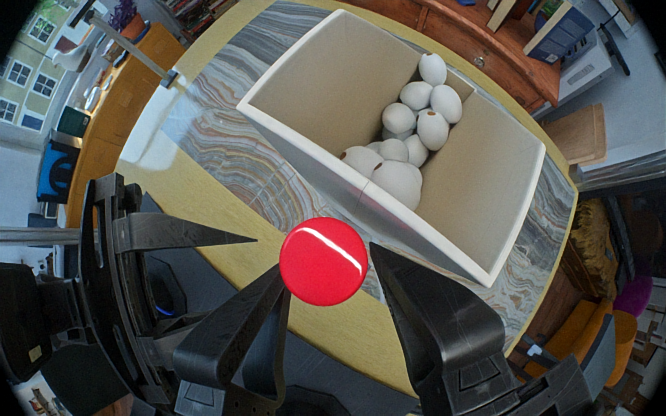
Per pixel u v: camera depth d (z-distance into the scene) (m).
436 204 0.142
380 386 0.329
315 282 0.065
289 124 0.090
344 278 0.065
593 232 0.497
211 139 0.400
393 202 0.053
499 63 0.367
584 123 0.316
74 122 0.484
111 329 0.065
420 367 0.066
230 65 0.407
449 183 0.140
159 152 0.414
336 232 0.067
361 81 0.126
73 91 0.462
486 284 0.050
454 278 0.352
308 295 0.065
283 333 0.088
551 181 0.337
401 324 0.078
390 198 0.053
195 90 0.413
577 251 0.668
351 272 0.065
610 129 0.204
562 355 0.640
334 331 0.366
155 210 0.379
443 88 0.218
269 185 0.384
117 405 1.230
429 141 0.242
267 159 0.387
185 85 0.419
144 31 0.550
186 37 0.937
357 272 0.065
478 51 0.388
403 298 0.064
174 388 0.810
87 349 0.350
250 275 0.382
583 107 0.343
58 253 0.452
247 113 0.058
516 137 0.071
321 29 0.058
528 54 0.286
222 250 0.388
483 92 0.359
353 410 0.329
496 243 0.055
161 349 0.071
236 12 0.424
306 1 0.405
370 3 0.460
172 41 0.785
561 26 0.134
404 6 0.405
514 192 0.058
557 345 0.745
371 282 0.364
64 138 0.466
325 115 0.117
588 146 0.296
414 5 0.381
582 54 0.180
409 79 0.265
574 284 0.873
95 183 0.074
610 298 0.452
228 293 0.357
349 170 0.054
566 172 0.333
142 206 0.384
